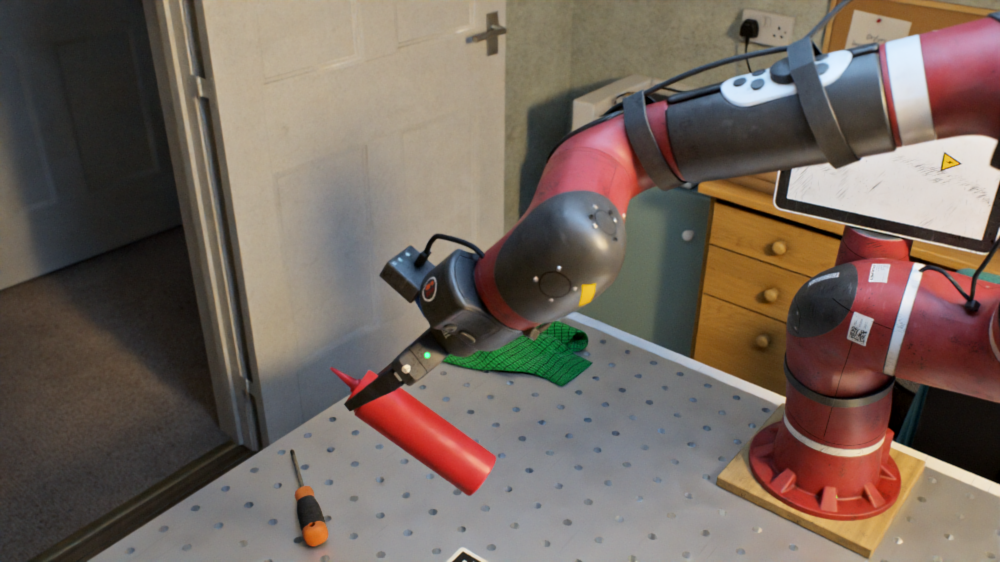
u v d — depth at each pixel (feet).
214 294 7.460
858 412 3.958
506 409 4.853
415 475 4.406
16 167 10.208
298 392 7.973
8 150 10.081
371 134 7.576
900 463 4.428
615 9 9.546
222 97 6.422
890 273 3.481
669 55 9.357
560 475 4.416
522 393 4.974
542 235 2.512
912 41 2.448
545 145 10.313
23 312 10.160
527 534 4.083
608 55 9.816
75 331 9.843
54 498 7.666
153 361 9.380
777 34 8.442
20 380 9.078
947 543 4.062
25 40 9.786
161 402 8.798
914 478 4.338
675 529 4.118
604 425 4.746
